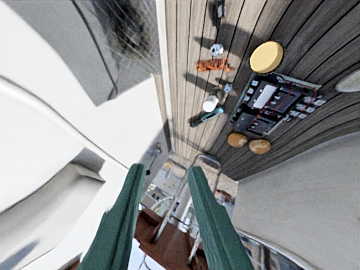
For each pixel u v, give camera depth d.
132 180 0.055
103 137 0.294
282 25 0.172
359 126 0.223
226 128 0.502
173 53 0.348
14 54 0.108
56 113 0.158
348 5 0.143
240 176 0.797
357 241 0.197
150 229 0.546
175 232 0.746
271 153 0.463
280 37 0.186
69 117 0.187
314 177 0.297
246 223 0.540
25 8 0.106
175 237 0.638
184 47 0.315
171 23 0.270
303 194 0.310
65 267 0.301
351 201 0.214
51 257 0.245
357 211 0.205
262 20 0.181
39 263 0.227
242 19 0.195
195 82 0.400
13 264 0.142
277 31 0.182
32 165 0.151
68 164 0.212
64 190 0.182
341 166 0.245
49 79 0.134
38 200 0.160
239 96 0.354
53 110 0.152
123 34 0.183
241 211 0.653
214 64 0.313
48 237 0.164
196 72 0.366
